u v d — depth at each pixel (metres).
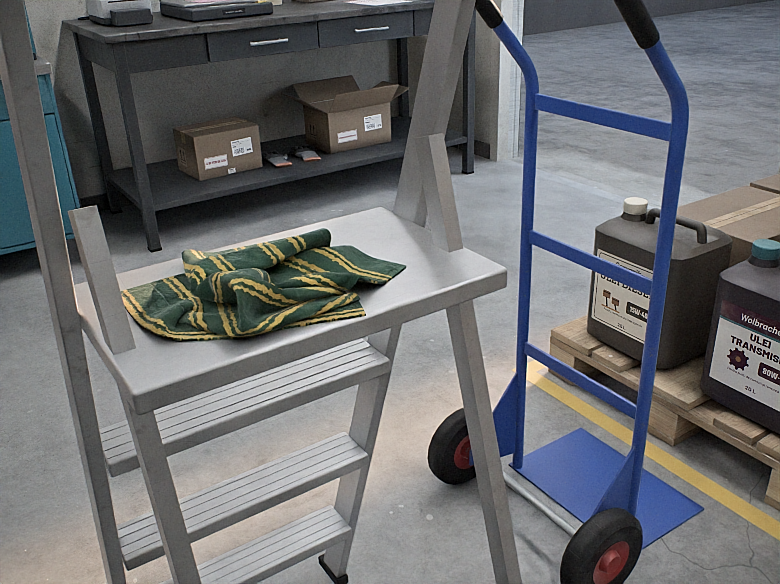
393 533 1.694
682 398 1.871
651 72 6.360
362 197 3.753
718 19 9.195
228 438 2.029
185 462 1.944
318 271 0.800
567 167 4.075
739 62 6.627
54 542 1.705
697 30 8.435
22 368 2.393
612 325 2.059
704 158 4.134
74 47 3.384
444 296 0.766
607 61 6.896
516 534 1.678
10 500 1.837
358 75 4.223
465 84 3.831
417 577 1.578
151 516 1.134
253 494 1.170
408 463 1.909
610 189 3.729
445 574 1.583
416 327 2.542
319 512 1.445
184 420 0.970
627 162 4.118
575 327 2.209
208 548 1.672
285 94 4.023
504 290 2.769
